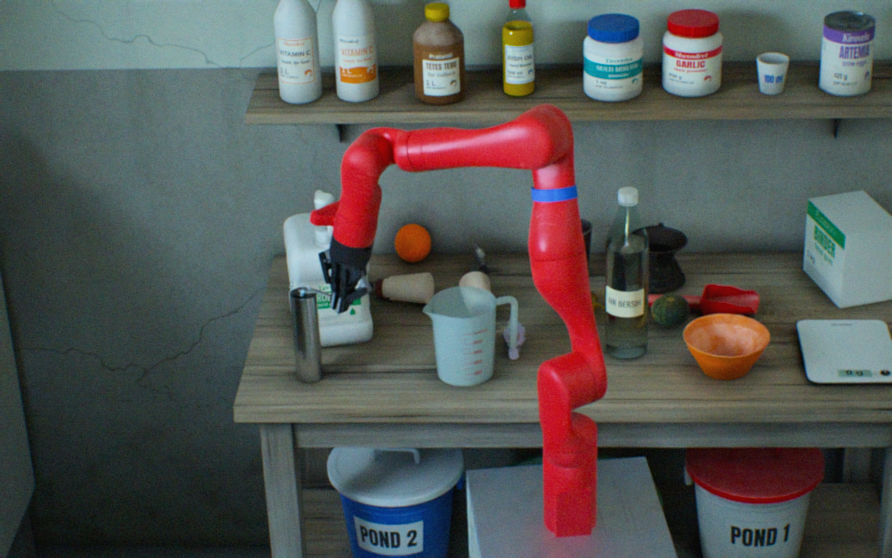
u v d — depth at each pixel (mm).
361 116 3616
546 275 3110
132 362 4157
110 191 3959
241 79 3823
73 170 3940
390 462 3830
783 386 3480
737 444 3512
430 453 3854
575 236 3103
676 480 4230
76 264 4047
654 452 4198
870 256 3679
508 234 3958
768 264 3890
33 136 3907
